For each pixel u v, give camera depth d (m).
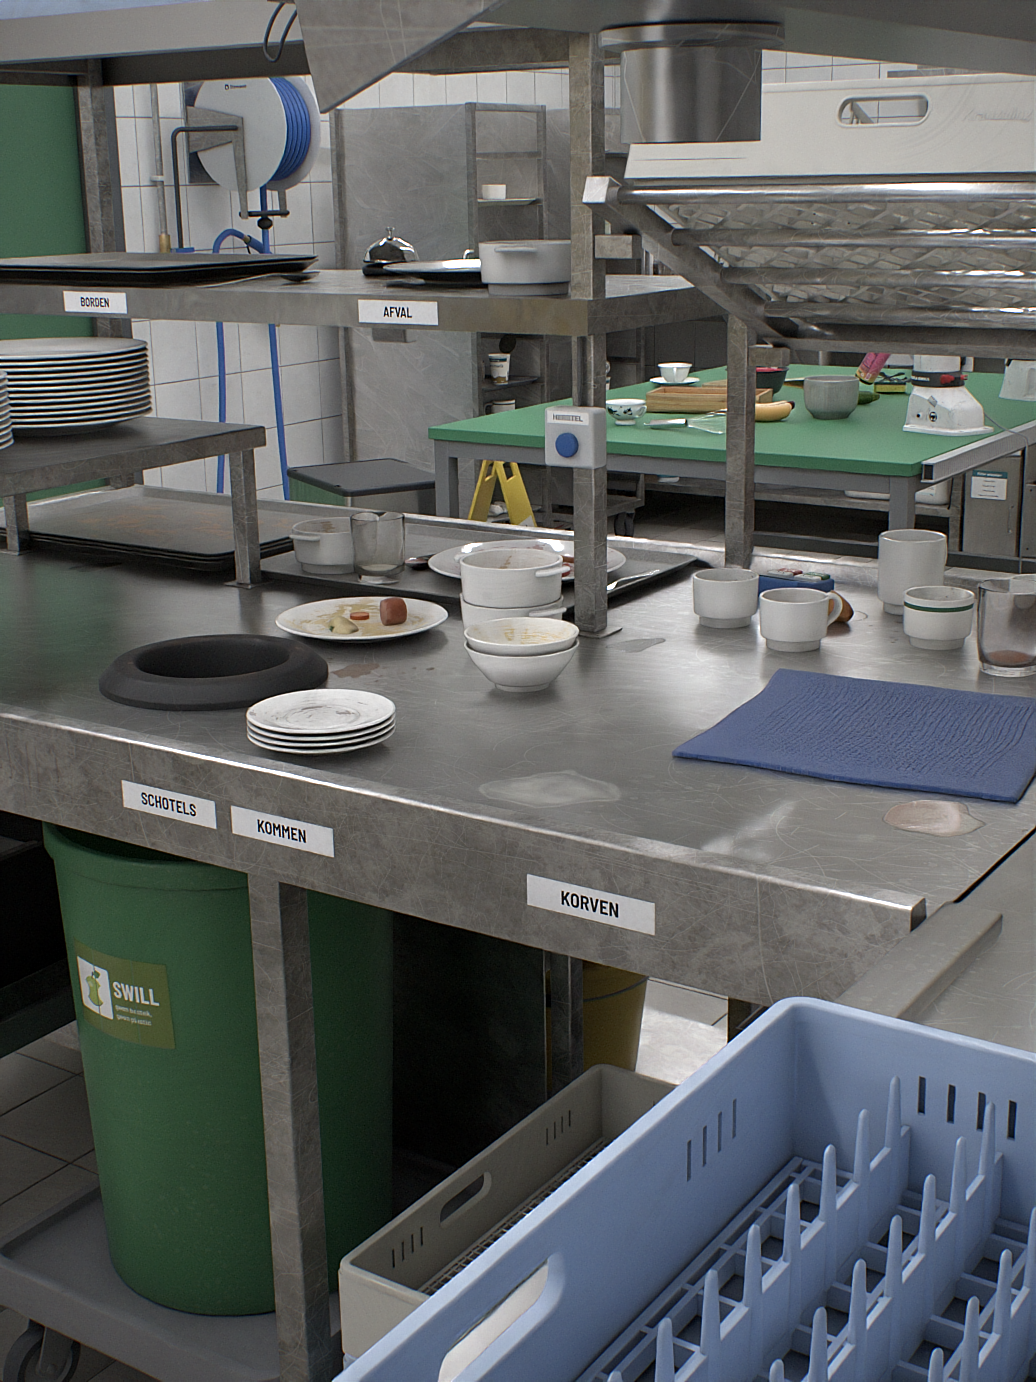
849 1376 0.773
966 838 1.491
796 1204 0.829
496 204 5.929
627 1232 0.839
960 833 1.503
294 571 2.518
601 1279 0.823
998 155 1.733
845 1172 0.974
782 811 1.562
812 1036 0.970
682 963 1.413
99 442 2.293
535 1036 2.219
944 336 2.272
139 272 2.493
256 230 5.950
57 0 2.283
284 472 5.860
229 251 5.859
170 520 2.845
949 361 4.335
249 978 1.912
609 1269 0.828
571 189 2.038
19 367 2.295
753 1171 0.952
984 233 1.867
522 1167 2.043
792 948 1.353
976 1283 0.877
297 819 1.610
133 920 1.898
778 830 1.517
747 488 2.450
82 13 2.195
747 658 2.051
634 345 6.846
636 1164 0.837
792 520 7.473
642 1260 0.856
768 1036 0.943
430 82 6.603
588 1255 0.809
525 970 2.202
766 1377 0.811
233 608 2.335
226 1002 1.915
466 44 2.303
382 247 2.606
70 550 2.710
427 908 1.549
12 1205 2.580
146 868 1.863
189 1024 1.923
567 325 2.060
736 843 1.490
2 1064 2.993
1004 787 1.596
